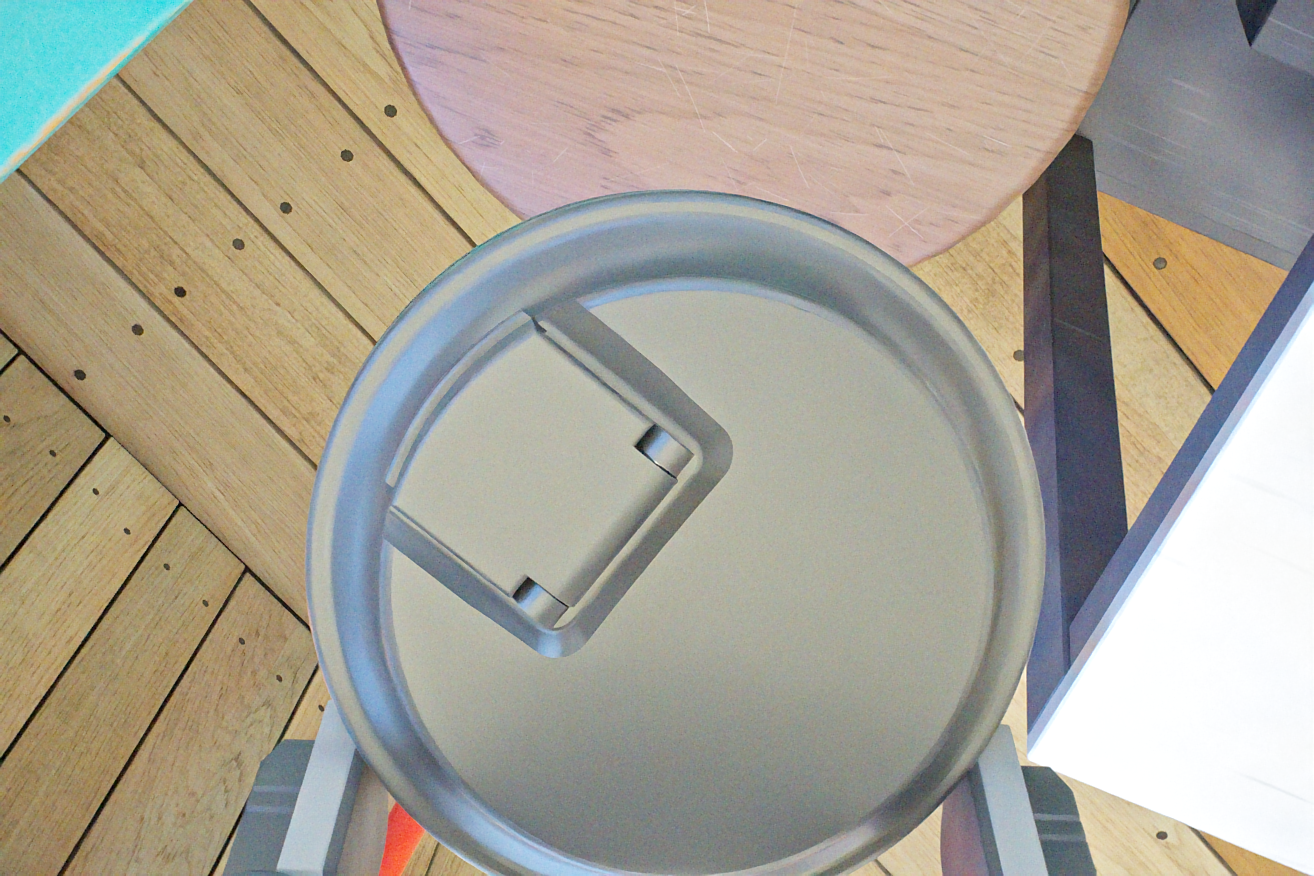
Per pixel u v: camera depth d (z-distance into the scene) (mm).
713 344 218
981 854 229
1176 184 1471
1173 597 824
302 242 1772
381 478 225
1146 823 1945
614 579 217
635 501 211
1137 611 830
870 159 874
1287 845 877
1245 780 864
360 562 227
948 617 225
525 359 207
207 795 1737
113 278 1819
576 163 895
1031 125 854
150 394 1875
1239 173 1459
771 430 219
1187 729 855
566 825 225
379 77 1685
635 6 857
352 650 231
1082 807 1947
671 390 217
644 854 226
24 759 1599
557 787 224
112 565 1798
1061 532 972
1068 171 1393
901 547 223
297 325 1815
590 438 209
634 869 226
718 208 228
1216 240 1500
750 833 227
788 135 875
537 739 222
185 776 1729
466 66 880
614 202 227
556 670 221
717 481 219
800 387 219
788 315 219
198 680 1807
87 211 1790
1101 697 854
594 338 215
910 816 241
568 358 208
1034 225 1342
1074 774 876
